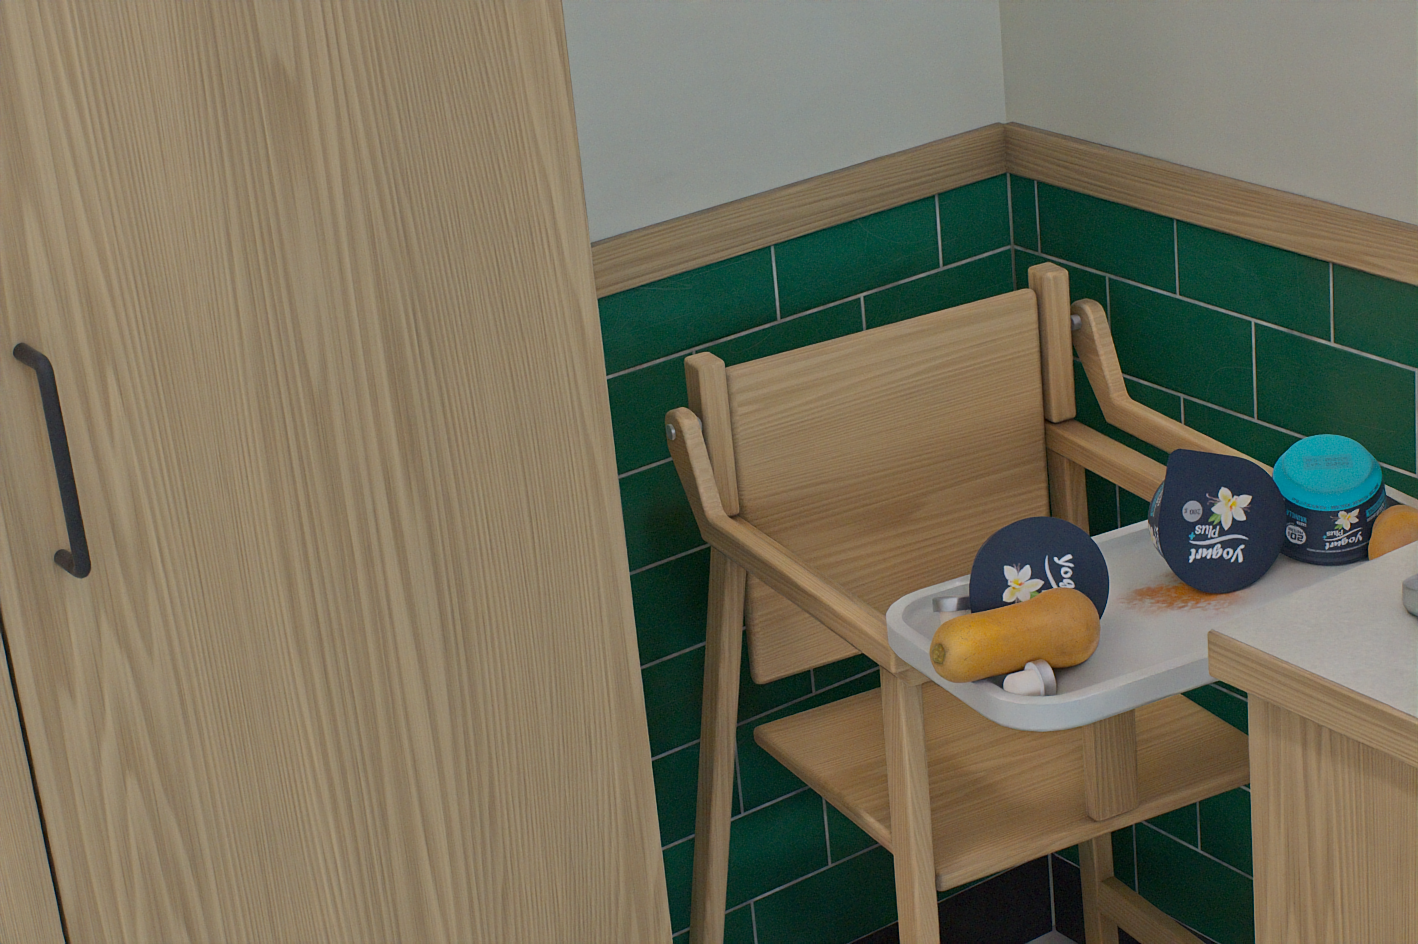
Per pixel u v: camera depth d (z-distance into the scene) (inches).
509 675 82.99
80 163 71.63
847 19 110.12
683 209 108.12
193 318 74.45
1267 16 102.07
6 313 71.55
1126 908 115.57
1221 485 88.22
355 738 80.58
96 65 71.20
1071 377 106.38
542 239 79.80
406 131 76.54
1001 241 116.93
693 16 106.15
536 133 78.81
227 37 72.97
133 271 73.18
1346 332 102.94
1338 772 73.32
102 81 71.40
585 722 84.96
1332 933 75.37
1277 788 75.50
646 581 111.25
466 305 78.97
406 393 78.62
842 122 111.25
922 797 92.45
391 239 77.13
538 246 79.79
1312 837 74.91
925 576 106.49
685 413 99.41
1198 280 108.63
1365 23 98.33
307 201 75.43
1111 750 95.32
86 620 74.96
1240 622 74.91
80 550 72.54
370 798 81.38
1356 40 98.90
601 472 82.96
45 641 74.46
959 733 102.76
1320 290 103.41
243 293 75.07
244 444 76.23
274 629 78.20
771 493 102.45
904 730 91.87
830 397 102.35
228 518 76.53
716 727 104.56
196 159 73.35
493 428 80.50
